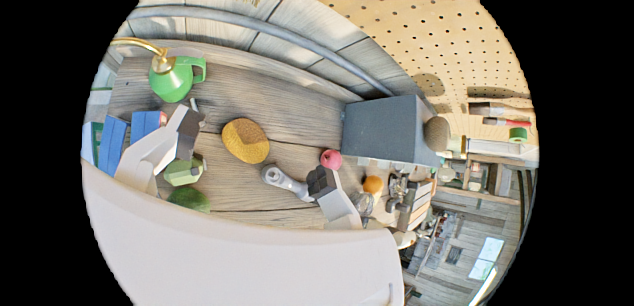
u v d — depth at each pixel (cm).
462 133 47.8
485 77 13.0
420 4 8.5
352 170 49.6
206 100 25.9
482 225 154.0
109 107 12.3
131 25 7.6
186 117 5.4
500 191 65.4
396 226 76.7
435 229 198.7
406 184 68.6
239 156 28.3
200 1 11.3
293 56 29.7
